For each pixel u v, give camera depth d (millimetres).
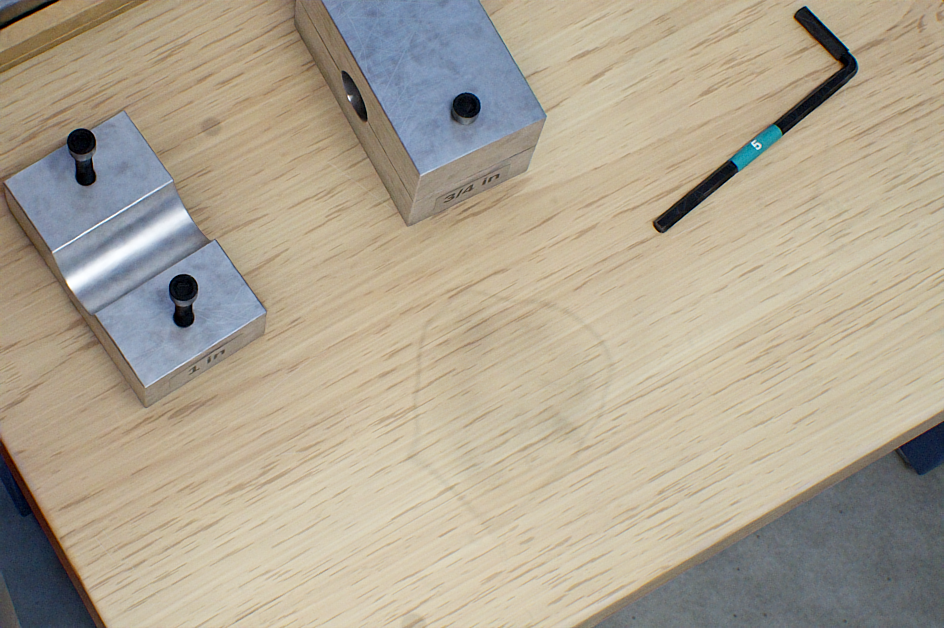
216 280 795
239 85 848
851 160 852
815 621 1712
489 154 802
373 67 799
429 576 790
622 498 804
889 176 851
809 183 848
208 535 791
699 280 833
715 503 805
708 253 837
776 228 841
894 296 835
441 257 830
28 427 800
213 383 809
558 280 830
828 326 830
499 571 792
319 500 797
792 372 823
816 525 1737
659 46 863
